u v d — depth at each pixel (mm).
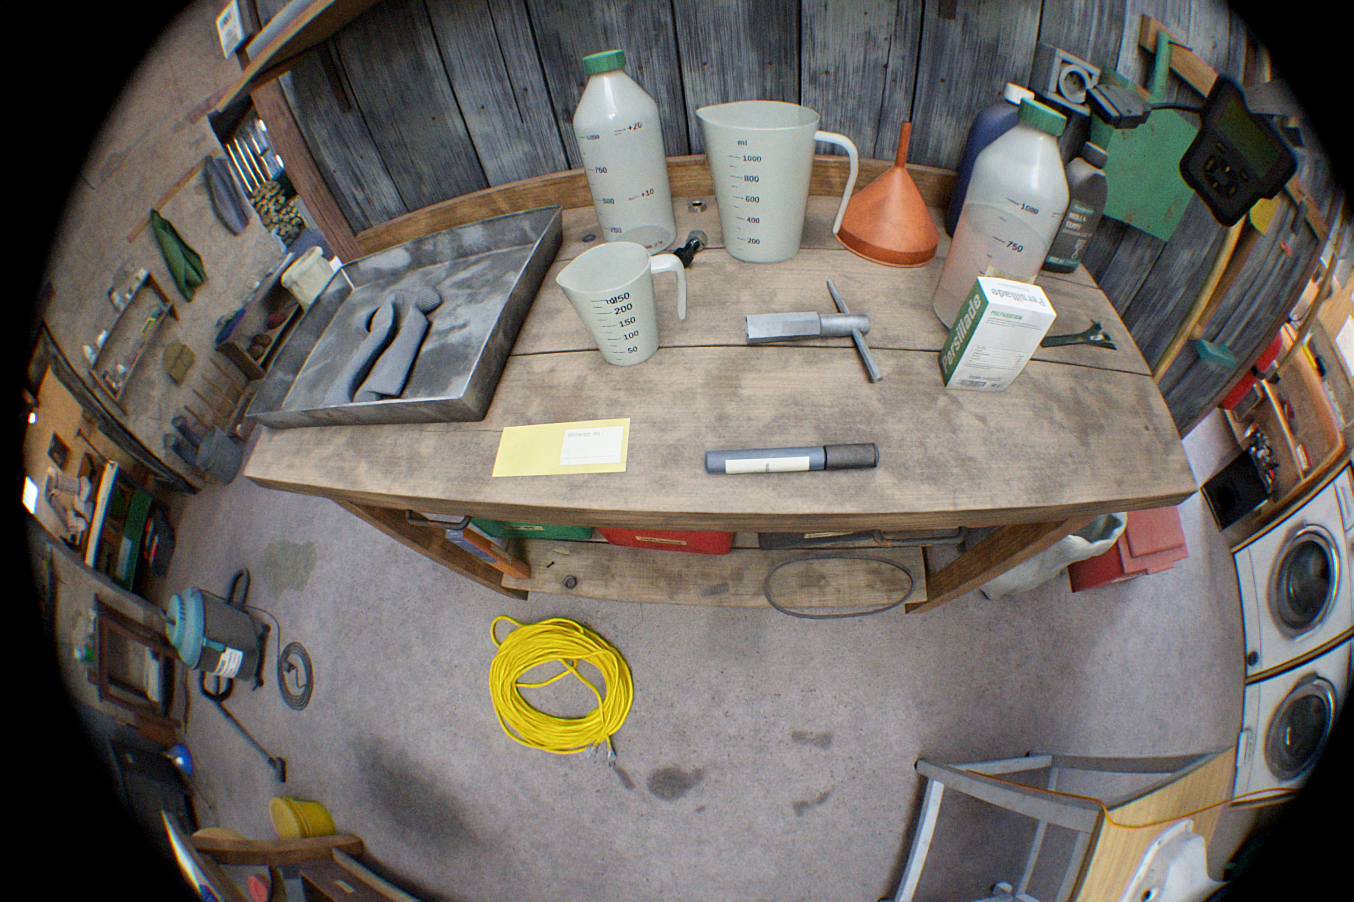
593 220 546
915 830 700
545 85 414
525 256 511
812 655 992
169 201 730
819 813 770
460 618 1093
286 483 368
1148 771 311
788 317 372
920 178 487
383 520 601
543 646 1021
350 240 586
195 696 769
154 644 659
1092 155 286
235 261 1575
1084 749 694
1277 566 487
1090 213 344
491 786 829
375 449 371
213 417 1584
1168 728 603
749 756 871
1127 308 603
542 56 374
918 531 972
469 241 515
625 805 814
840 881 651
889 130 450
